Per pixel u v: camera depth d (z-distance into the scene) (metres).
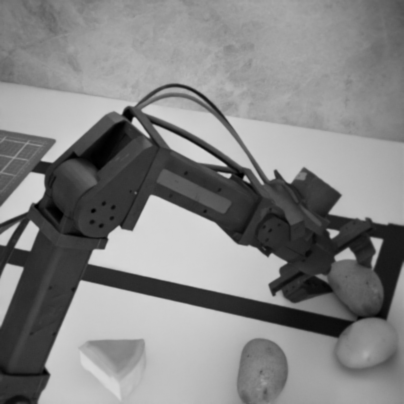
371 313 1.251
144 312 1.314
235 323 1.286
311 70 1.615
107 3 1.691
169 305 1.323
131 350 1.190
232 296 1.331
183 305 1.321
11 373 1.011
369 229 1.209
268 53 1.627
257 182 1.102
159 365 1.229
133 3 1.670
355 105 1.623
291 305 1.309
